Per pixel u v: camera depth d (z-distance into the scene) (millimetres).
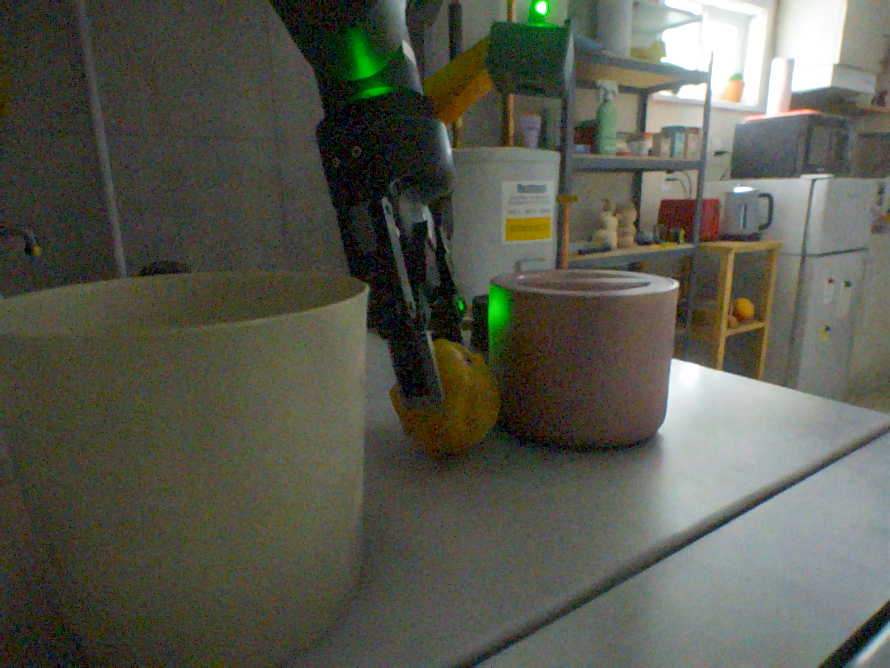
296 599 187
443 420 299
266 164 1660
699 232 2386
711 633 201
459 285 392
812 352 2556
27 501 172
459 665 193
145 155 1488
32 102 1340
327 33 250
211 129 1562
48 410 150
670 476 313
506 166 1527
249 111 1607
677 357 2947
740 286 2699
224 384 154
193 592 168
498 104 2066
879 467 319
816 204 2375
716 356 2386
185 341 146
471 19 1937
